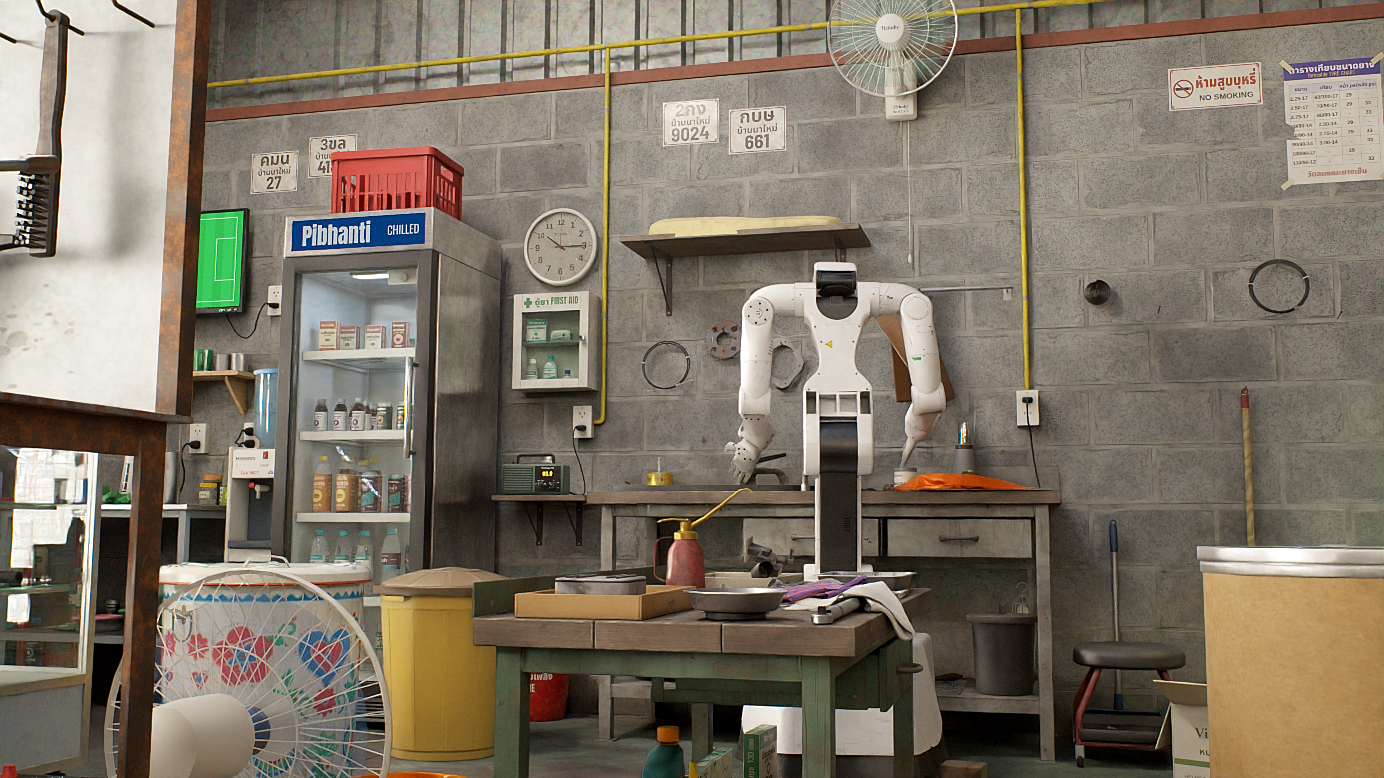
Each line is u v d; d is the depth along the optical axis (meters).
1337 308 4.206
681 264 4.810
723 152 4.814
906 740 2.734
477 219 5.050
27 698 3.091
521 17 5.158
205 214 5.254
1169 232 4.368
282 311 4.497
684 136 4.861
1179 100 4.403
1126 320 4.373
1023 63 4.559
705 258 4.788
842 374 3.693
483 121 5.089
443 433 4.423
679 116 4.875
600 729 4.112
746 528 4.060
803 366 4.634
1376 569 1.603
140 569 1.388
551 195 4.979
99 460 3.340
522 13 5.159
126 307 1.485
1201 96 4.385
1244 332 4.270
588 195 4.939
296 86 5.413
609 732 4.103
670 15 4.991
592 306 4.793
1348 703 1.605
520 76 5.130
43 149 1.480
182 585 2.736
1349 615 1.614
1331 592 1.628
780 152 4.757
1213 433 4.263
